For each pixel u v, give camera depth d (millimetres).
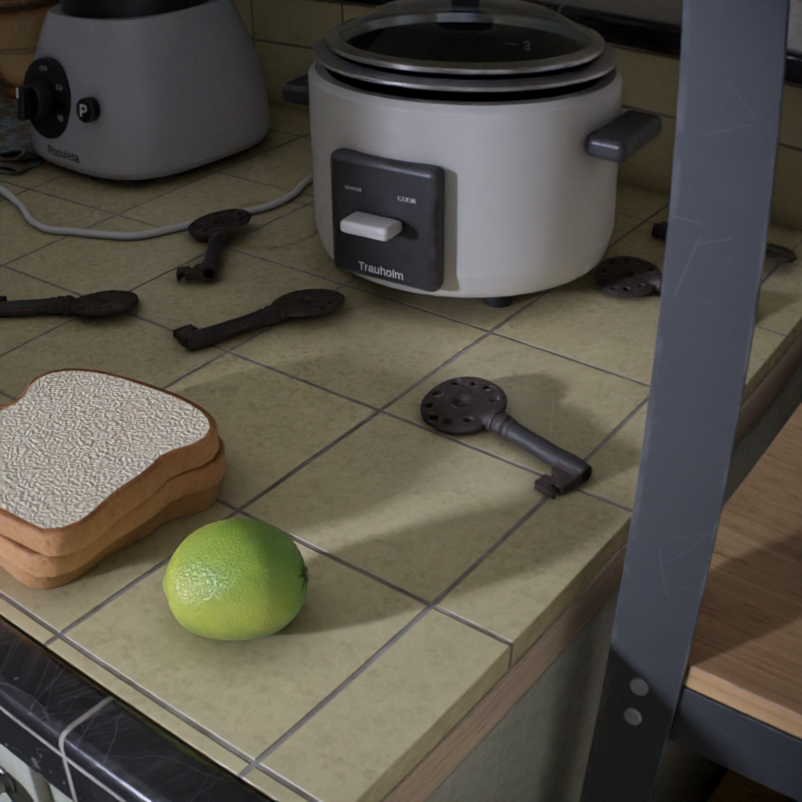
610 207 678
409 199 632
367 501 529
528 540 496
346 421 588
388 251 658
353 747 403
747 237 340
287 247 778
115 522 488
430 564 487
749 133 324
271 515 524
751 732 425
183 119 877
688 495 399
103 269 768
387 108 619
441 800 441
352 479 544
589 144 620
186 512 526
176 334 671
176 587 439
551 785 554
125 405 540
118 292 722
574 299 689
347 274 736
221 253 776
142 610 474
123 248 796
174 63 862
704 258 354
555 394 597
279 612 434
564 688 511
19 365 661
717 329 362
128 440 514
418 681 429
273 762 400
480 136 608
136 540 512
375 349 650
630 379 606
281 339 667
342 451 565
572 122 614
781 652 435
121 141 873
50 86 895
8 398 629
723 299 356
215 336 661
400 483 539
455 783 446
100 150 883
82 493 481
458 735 429
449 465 549
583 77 610
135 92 856
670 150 814
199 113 885
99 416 533
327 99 654
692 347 372
